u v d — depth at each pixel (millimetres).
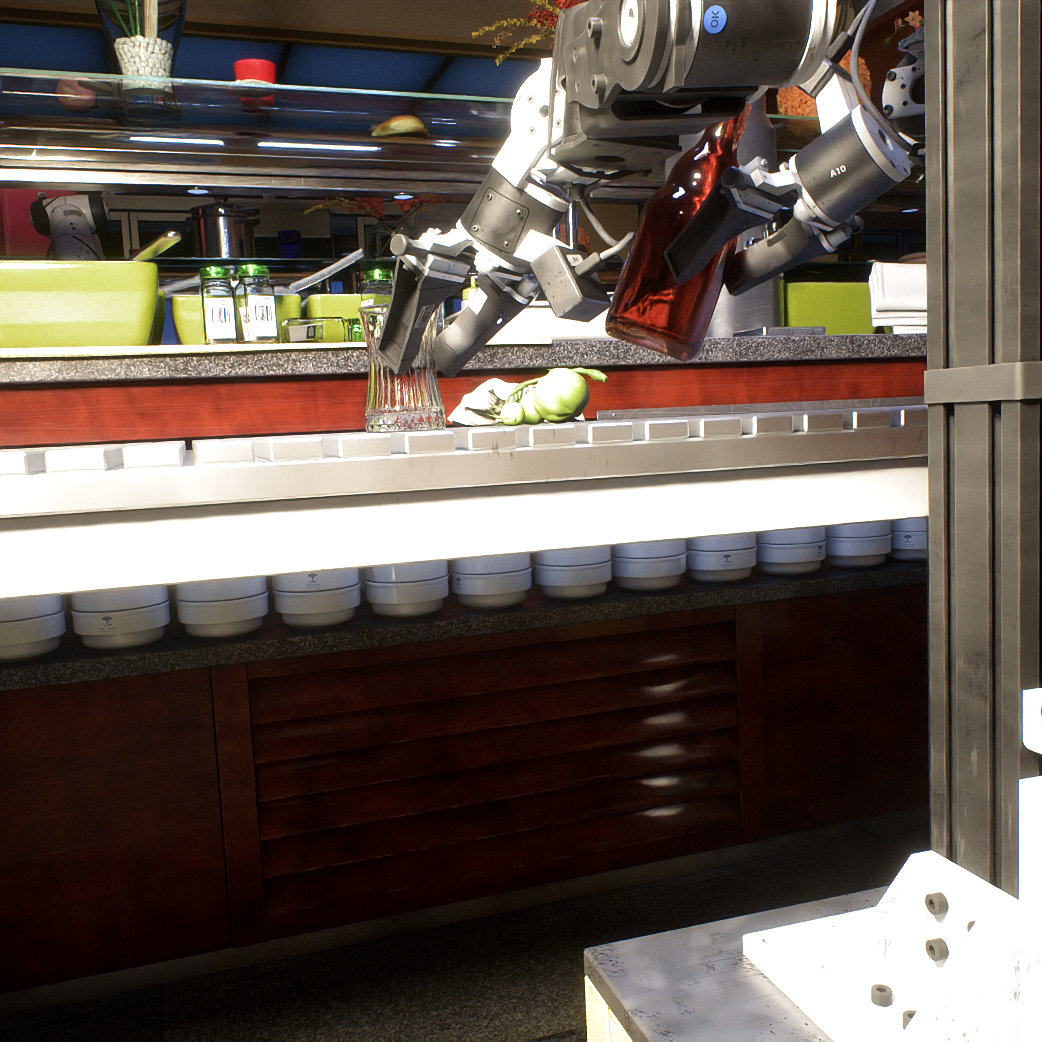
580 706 1654
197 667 1427
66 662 1371
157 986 1471
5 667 1354
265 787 1500
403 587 1526
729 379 1696
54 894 1416
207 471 550
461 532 607
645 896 1675
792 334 1738
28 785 1394
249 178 2182
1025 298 444
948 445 500
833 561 1832
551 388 961
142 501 541
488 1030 1326
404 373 717
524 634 1611
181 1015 1394
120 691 1424
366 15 5801
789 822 1808
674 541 1672
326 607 1486
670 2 418
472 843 1631
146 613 1415
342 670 1549
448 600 1709
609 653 1677
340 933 1557
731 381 1698
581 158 590
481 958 1505
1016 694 462
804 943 572
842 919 597
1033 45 434
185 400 1419
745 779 1764
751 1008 529
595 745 1668
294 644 1468
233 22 5612
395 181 2284
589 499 631
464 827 1608
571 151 574
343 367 1457
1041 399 460
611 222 8536
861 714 1841
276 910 1516
